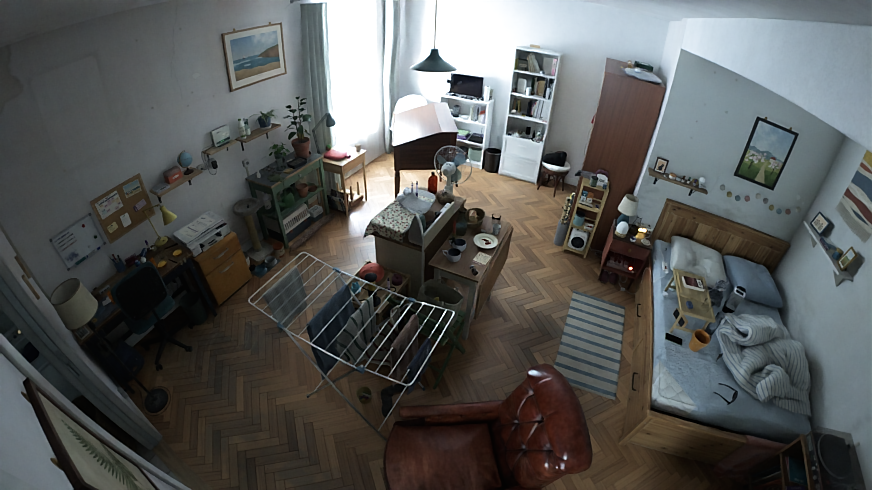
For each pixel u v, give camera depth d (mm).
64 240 1787
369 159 5413
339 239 3917
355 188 4826
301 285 2195
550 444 1428
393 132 3873
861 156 1650
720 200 2814
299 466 1988
